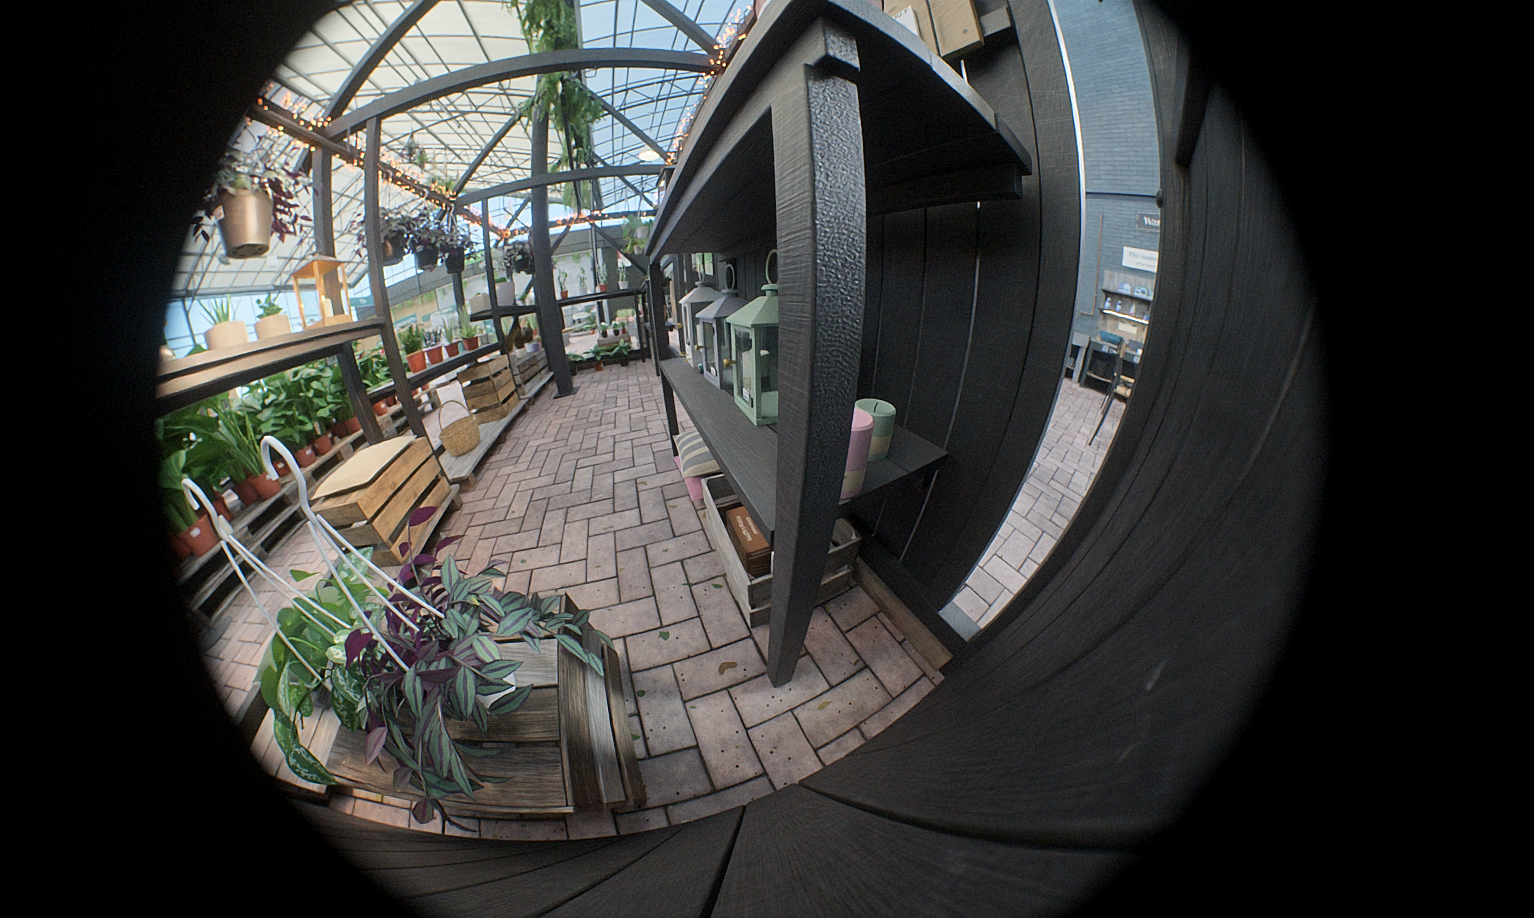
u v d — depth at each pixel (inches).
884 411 15.95
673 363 41.69
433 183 78.43
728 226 26.09
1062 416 65.51
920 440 18.12
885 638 21.83
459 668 4.66
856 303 6.49
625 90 112.59
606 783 7.55
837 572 29.00
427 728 3.06
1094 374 94.37
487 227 55.83
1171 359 3.25
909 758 4.58
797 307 6.65
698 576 30.49
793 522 9.40
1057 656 2.97
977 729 3.30
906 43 2.75
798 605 11.85
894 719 14.55
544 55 15.41
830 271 5.87
